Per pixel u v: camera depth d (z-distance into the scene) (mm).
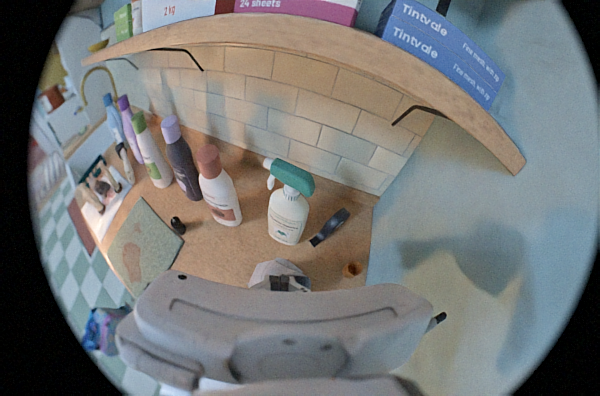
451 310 127
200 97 462
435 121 346
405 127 391
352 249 484
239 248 409
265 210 504
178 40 100
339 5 100
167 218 379
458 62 104
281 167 284
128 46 94
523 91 87
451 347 83
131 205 336
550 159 52
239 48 341
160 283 63
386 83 335
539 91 59
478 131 99
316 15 111
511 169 102
